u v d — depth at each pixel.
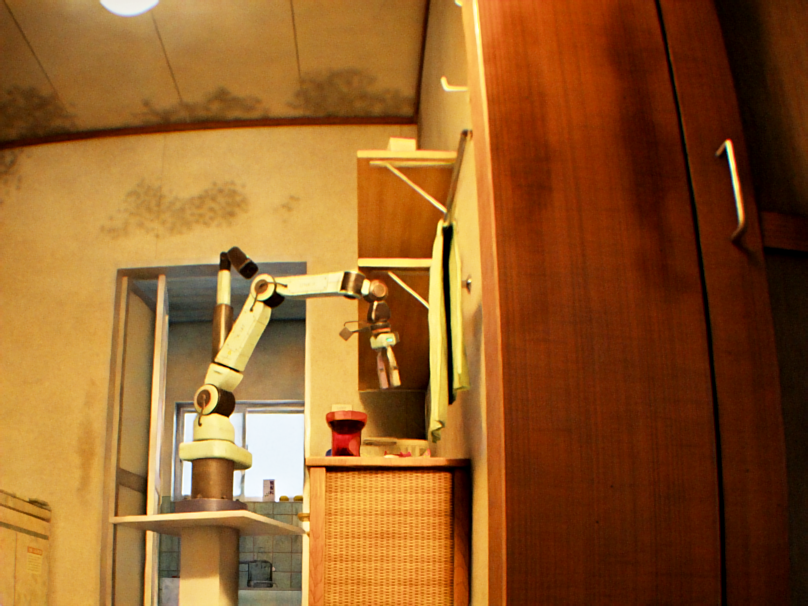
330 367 2.806
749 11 0.879
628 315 0.852
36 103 2.708
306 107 2.792
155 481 2.943
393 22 2.288
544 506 0.847
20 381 2.889
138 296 3.049
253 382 4.655
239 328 1.840
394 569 1.670
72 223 2.916
